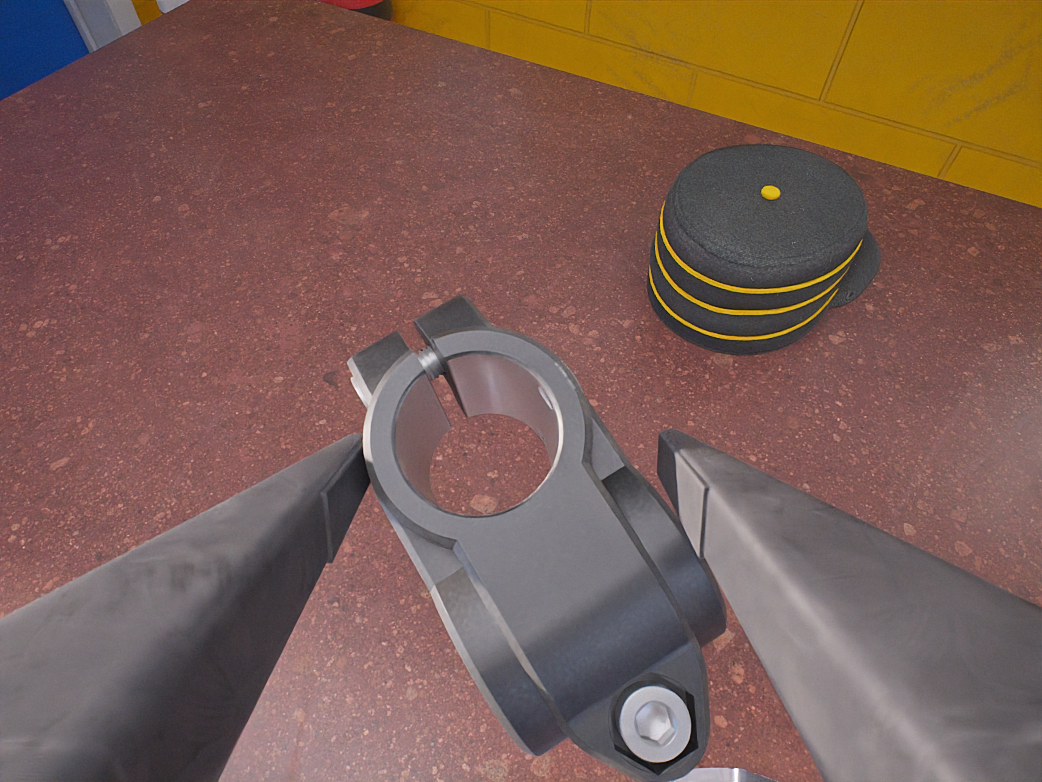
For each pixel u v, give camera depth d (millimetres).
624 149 810
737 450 558
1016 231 718
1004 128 904
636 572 151
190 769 81
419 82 903
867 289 668
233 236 721
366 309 656
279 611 112
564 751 427
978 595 91
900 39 897
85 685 75
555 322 644
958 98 909
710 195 575
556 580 151
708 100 1096
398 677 454
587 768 421
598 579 151
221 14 1022
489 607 152
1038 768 61
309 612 480
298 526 123
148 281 681
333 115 857
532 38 1188
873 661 78
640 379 603
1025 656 77
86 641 83
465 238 717
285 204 752
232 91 892
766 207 571
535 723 152
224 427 575
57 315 653
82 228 730
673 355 619
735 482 136
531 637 149
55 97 886
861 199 580
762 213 565
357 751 428
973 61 871
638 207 746
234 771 421
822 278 553
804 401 588
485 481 542
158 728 74
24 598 487
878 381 600
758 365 612
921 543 509
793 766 421
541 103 871
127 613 90
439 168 790
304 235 721
